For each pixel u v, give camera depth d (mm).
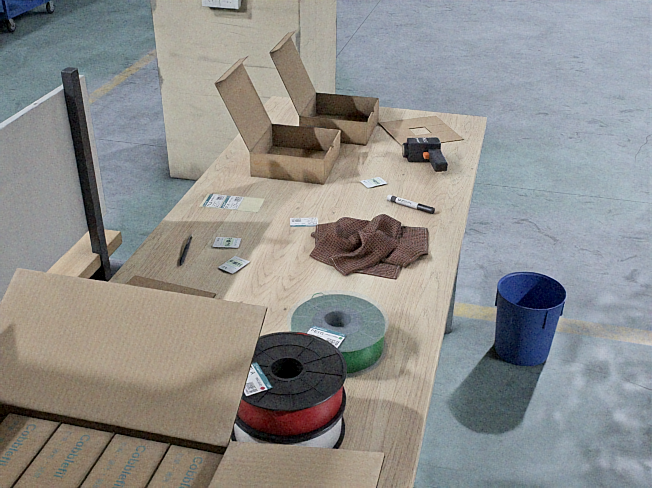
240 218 2002
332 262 1793
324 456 958
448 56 5911
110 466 994
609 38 6337
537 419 2612
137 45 6064
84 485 968
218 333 1089
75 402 1061
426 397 1438
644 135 4658
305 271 1794
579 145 4527
